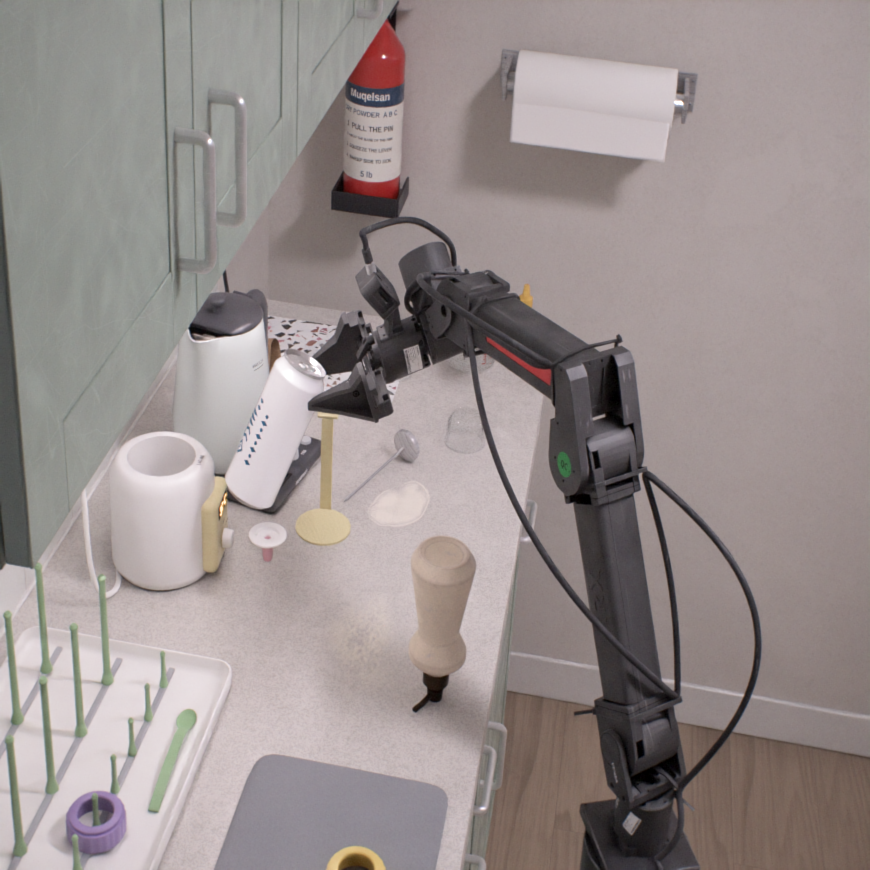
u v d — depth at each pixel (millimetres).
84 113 923
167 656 1629
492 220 2655
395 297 1621
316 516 1897
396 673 1655
